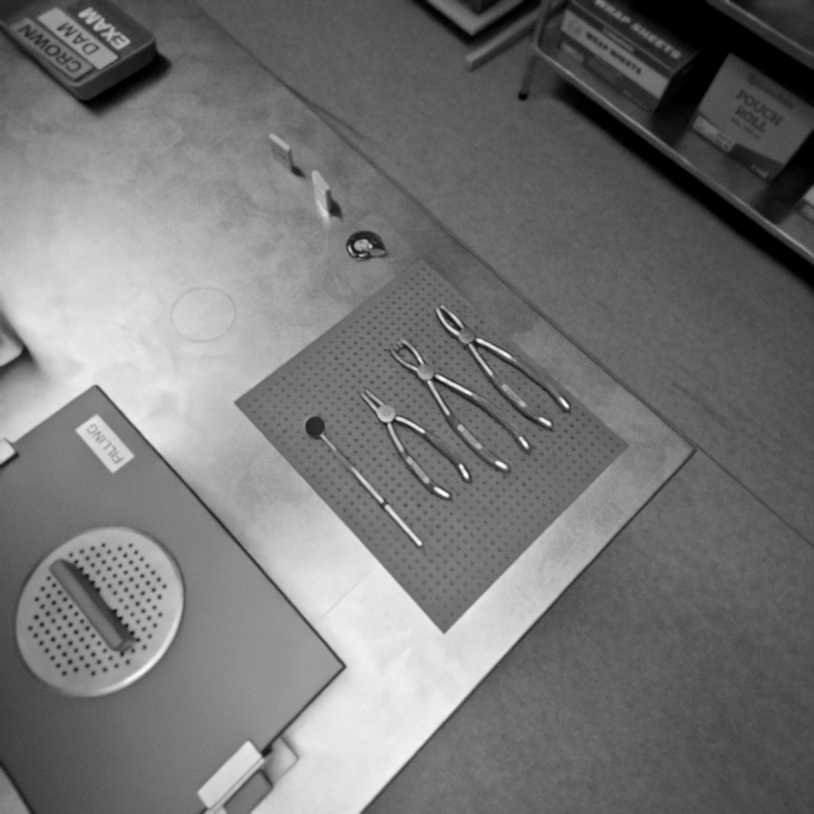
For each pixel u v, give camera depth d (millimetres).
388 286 714
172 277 707
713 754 1355
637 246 1838
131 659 472
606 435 659
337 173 773
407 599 590
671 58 1672
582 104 2034
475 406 664
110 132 779
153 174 758
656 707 1383
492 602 593
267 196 755
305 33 2091
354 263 727
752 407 1663
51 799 443
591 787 1321
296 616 493
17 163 754
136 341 676
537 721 1361
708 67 1857
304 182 765
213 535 513
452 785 1310
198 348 677
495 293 721
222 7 2116
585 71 1837
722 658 1428
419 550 605
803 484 1591
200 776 451
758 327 1755
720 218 1890
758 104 1601
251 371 670
